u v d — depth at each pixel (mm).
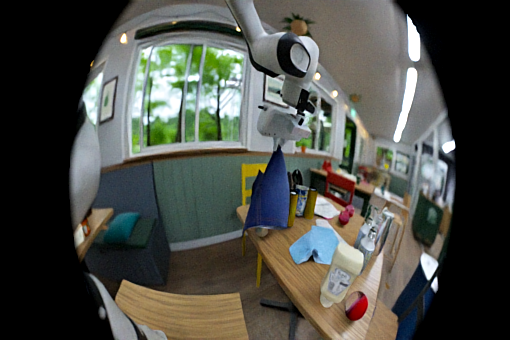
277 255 358
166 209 951
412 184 1854
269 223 364
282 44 171
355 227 476
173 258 967
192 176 1052
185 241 1131
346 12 411
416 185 1531
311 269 304
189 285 782
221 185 1242
